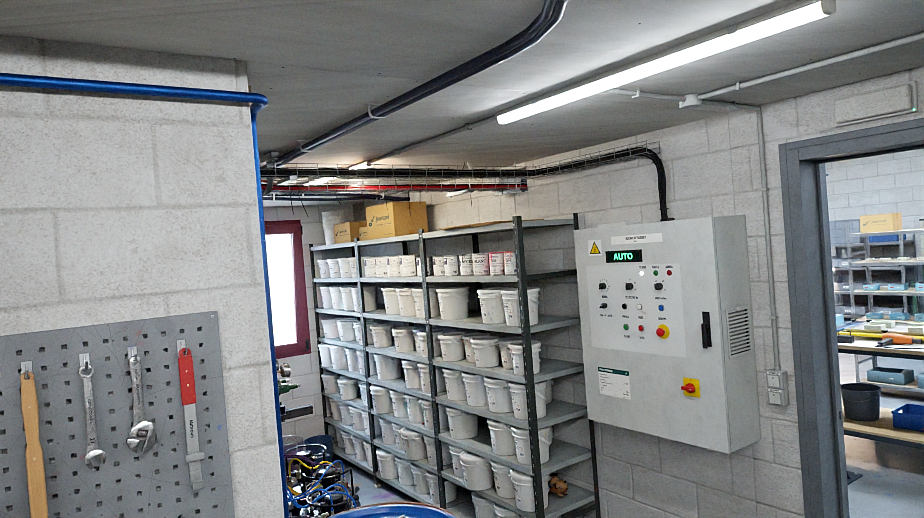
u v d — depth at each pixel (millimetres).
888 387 6175
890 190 8575
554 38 1546
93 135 1342
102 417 1314
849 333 4788
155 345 1377
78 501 1284
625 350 2995
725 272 2612
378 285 5657
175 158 1435
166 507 1379
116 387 1331
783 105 2547
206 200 1471
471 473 3719
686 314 2700
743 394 2660
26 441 1237
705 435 2666
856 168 8904
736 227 2671
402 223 4555
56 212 1301
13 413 1227
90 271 1330
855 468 4532
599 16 1417
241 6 1207
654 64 1742
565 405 3613
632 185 3210
